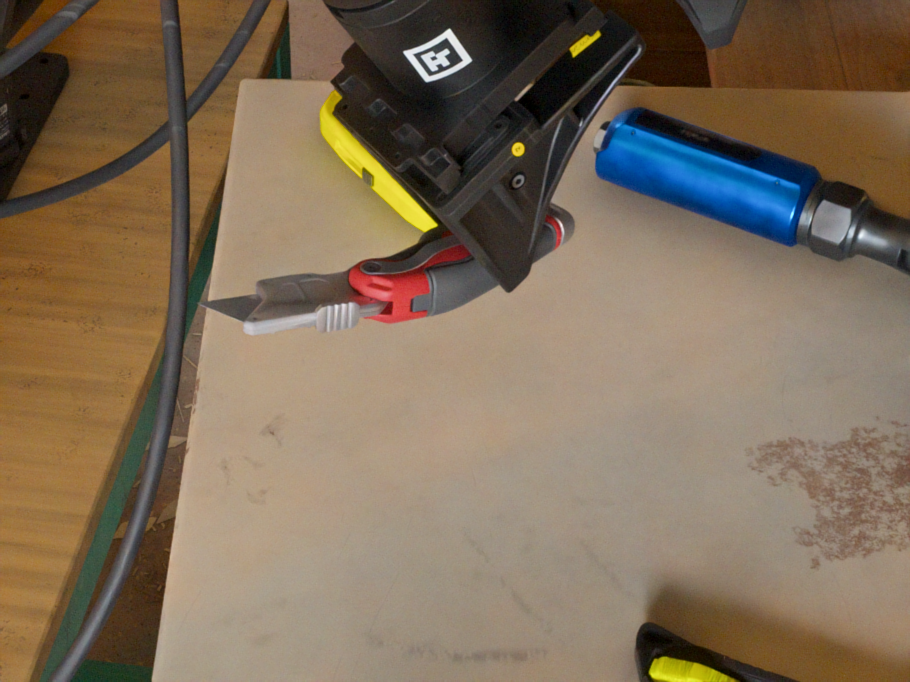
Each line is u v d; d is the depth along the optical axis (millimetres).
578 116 773
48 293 1122
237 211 1096
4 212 690
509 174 783
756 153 1070
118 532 2145
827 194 1054
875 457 964
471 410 982
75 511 998
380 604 888
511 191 789
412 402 986
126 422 1048
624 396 992
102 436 1038
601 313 1039
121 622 2054
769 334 1029
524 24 750
